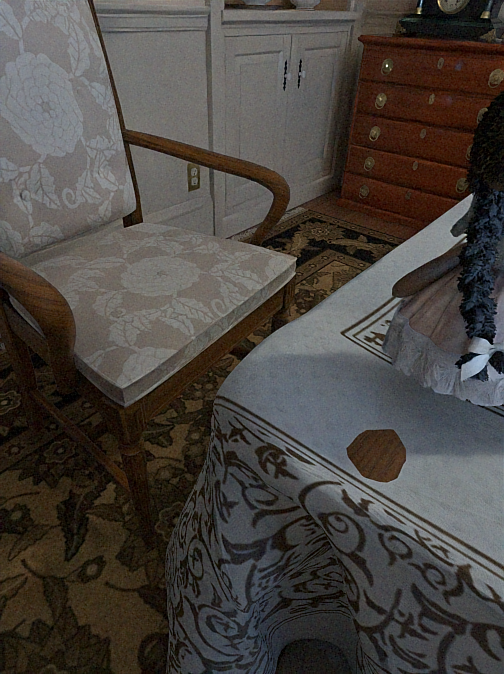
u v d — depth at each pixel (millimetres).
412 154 2185
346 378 238
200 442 1155
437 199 2202
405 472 195
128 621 822
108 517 982
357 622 202
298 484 191
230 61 1781
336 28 2207
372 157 2318
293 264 986
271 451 202
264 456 203
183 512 300
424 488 188
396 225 2367
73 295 793
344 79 2426
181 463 1101
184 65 1639
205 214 2008
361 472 195
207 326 770
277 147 2226
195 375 813
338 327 272
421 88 2046
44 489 1033
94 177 943
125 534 952
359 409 224
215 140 1862
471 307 177
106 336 705
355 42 2344
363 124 2273
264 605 306
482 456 203
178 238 1000
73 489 1035
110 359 672
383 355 258
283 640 347
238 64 1828
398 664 195
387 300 304
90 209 941
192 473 1079
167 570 371
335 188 2804
